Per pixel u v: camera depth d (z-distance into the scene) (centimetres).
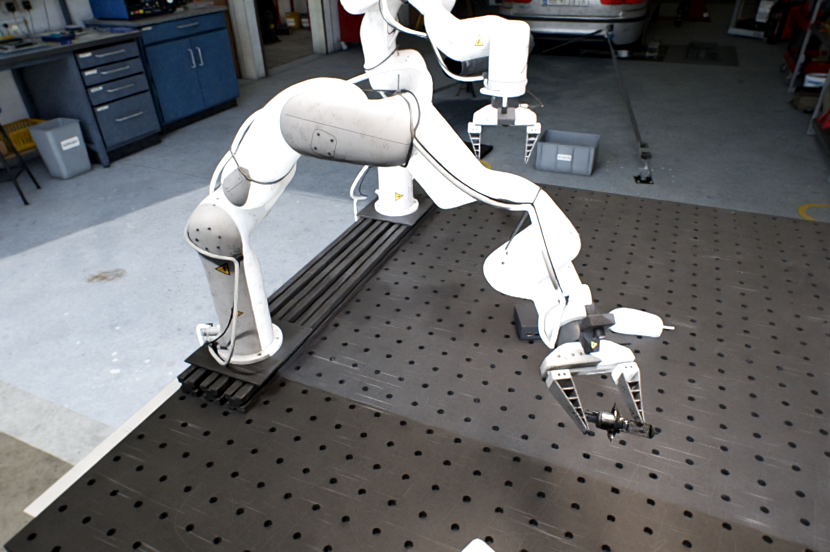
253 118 87.4
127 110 419.6
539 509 82.5
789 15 721.1
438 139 74.9
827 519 80.0
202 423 98.7
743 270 136.9
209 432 97.5
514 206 70.0
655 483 85.8
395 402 101.8
